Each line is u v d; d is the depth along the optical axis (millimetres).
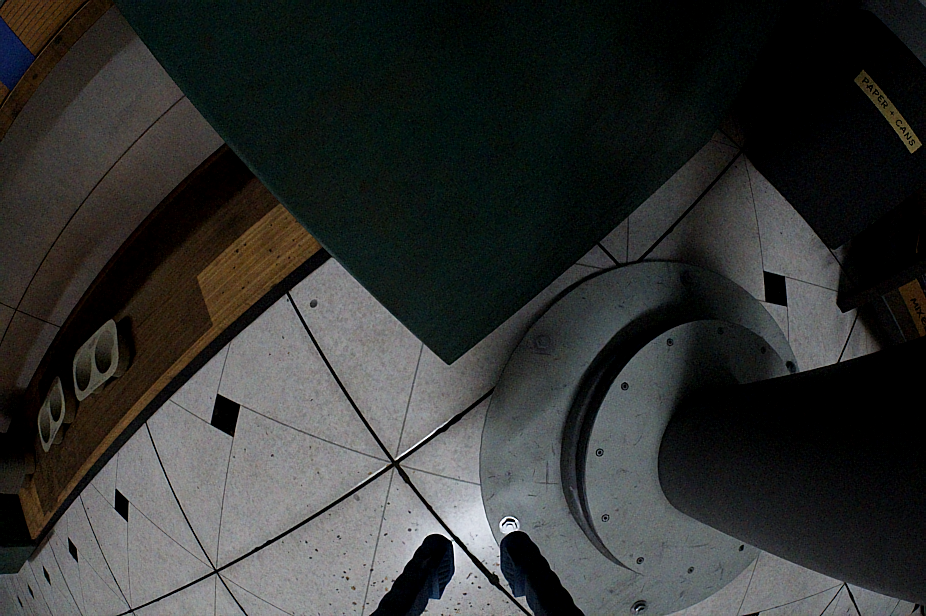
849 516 74
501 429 434
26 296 374
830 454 104
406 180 116
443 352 344
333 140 83
